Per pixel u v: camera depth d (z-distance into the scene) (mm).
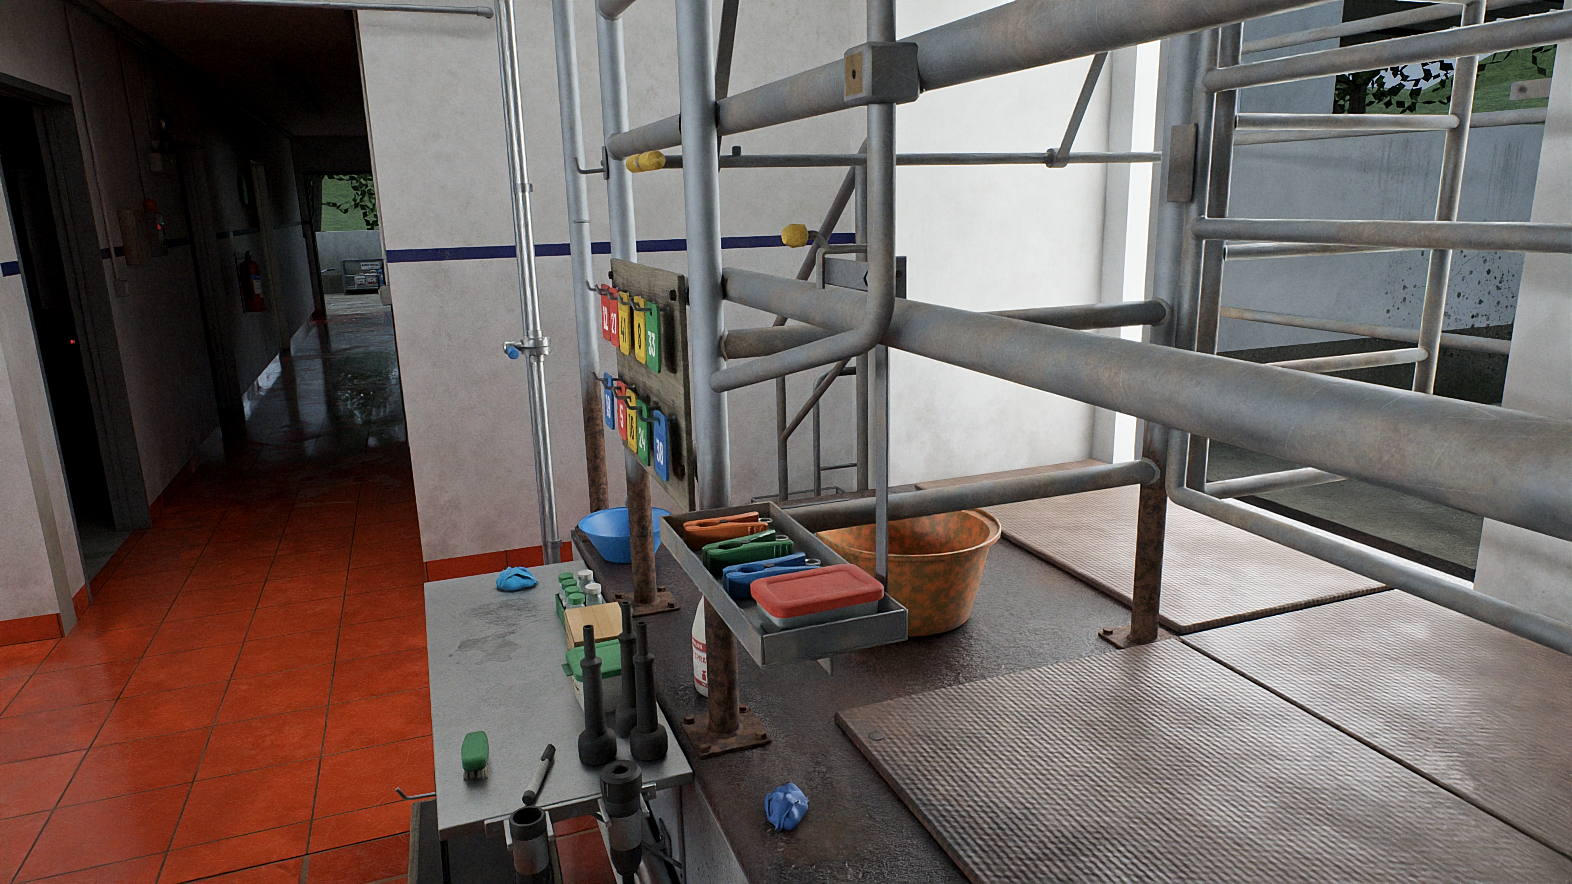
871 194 846
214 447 6729
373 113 3747
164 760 2897
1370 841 1226
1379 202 3266
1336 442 476
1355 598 1946
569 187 2275
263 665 3487
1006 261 2807
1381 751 1425
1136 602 1793
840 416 4736
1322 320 2470
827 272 972
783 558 1213
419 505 4124
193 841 2521
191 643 3679
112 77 5294
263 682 3361
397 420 7444
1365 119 1740
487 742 1487
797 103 1068
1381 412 459
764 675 1728
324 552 4620
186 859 2451
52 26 4421
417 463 4084
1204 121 1540
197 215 7577
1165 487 1701
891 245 855
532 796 1386
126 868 2423
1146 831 1255
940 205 2695
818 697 1648
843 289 1050
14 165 6070
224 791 2735
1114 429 2955
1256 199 3080
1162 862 1197
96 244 4696
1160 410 590
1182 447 1667
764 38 4213
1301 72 1361
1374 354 1882
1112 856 1210
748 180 4323
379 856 2446
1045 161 1701
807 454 4718
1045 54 671
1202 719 1516
